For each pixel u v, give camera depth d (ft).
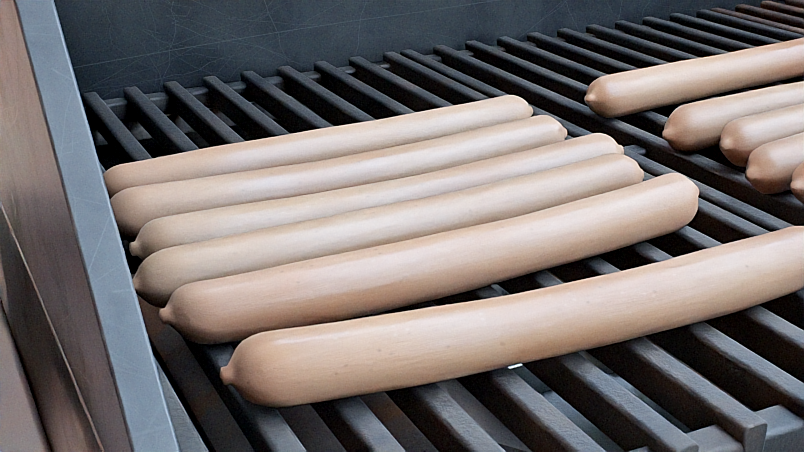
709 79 2.009
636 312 1.163
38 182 1.191
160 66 2.275
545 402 1.094
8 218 1.664
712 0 2.816
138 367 0.953
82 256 0.989
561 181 1.473
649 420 1.059
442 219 1.388
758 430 1.053
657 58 2.426
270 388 1.058
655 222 1.408
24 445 1.224
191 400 1.606
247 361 1.063
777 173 1.549
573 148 1.583
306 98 2.225
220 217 1.377
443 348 1.093
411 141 1.713
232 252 1.290
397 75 2.400
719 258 1.220
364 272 1.232
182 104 2.140
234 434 1.497
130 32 2.227
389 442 1.036
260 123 1.986
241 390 1.073
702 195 1.611
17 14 1.094
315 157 1.643
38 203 1.231
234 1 2.296
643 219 1.396
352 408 1.093
